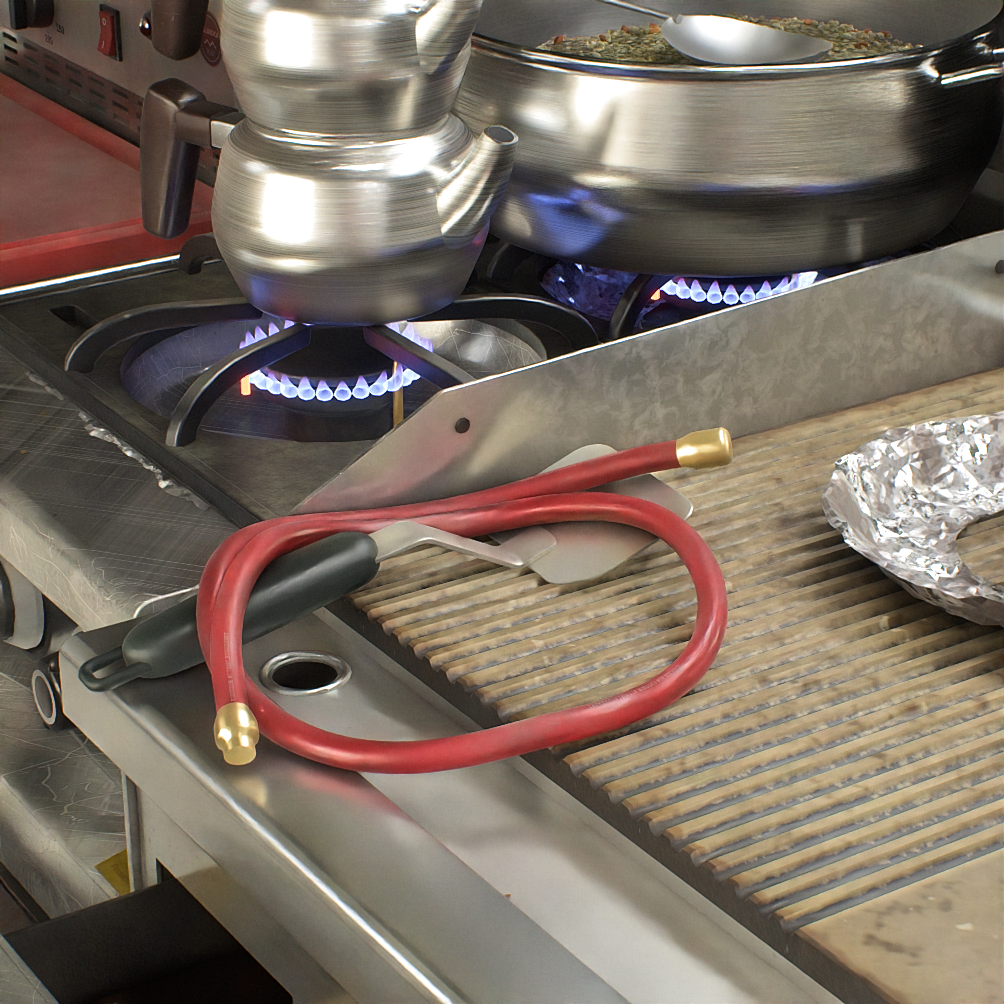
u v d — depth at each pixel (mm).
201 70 1816
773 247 1442
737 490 1293
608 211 1436
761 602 1178
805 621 1161
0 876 1522
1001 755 1050
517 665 1124
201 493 1305
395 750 1053
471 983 928
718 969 961
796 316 1350
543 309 1446
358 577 1164
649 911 997
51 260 1714
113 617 1221
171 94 1471
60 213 1780
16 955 1140
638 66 1394
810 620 1162
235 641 1092
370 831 1023
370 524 1215
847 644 1140
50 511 1292
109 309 1528
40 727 1508
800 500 1281
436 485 1259
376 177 1352
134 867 1238
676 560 1226
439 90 1362
